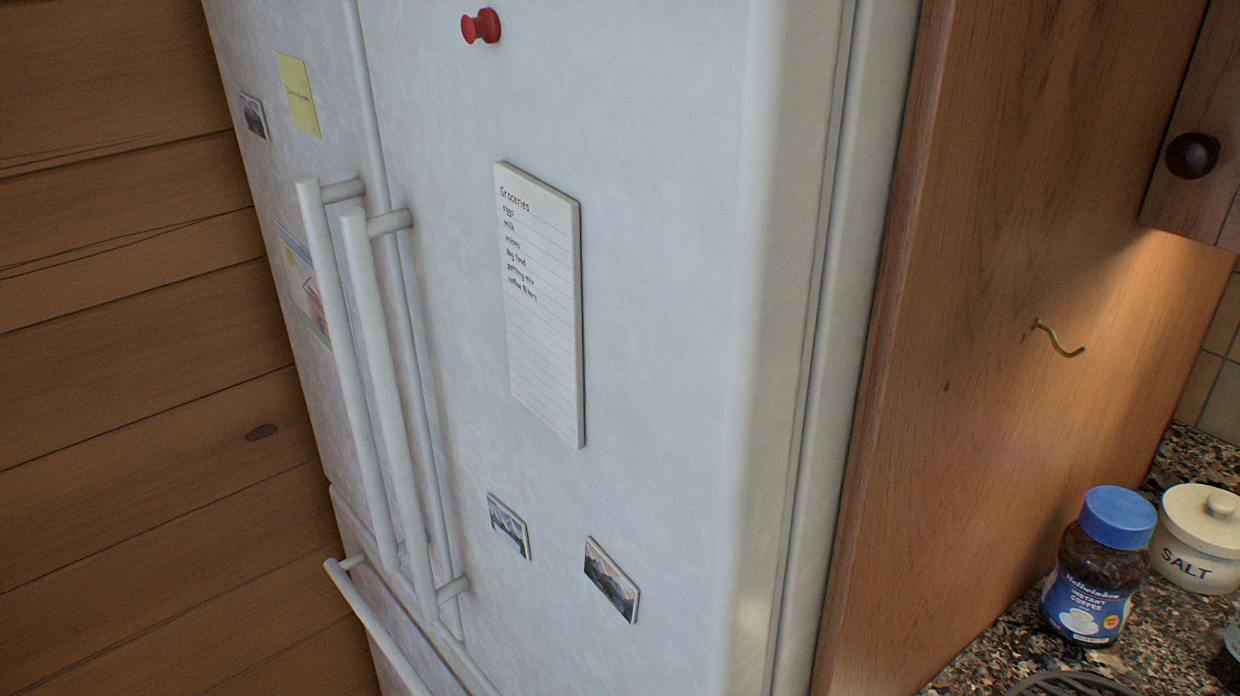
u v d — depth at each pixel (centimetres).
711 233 45.6
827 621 67.6
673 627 64.7
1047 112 52.8
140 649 138.9
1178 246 80.3
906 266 49.9
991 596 89.4
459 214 68.4
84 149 105.1
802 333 50.0
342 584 134.3
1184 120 64.6
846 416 57.5
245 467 137.3
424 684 119.1
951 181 49.0
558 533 75.4
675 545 60.2
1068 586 88.7
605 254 54.2
